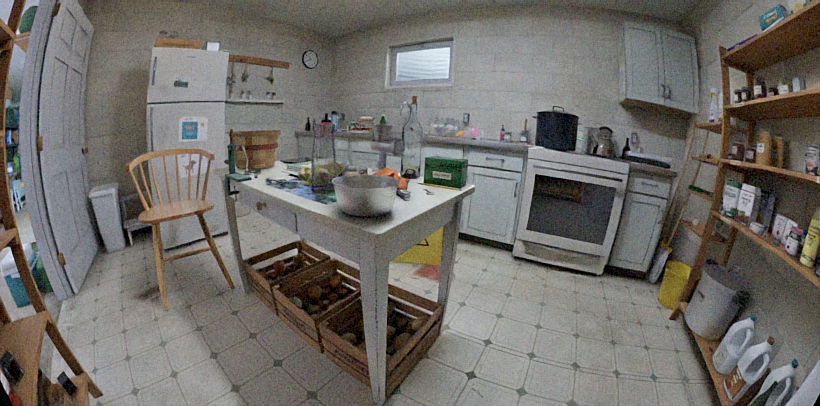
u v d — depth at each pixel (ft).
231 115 7.672
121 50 3.371
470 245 7.061
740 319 1.348
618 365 2.464
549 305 4.264
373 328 1.943
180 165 4.751
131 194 4.662
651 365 2.200
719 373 1.042
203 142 5.240
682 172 4.425
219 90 5.308
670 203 5.153
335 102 11.520
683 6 2.973
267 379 2.355
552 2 5.855
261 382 2.279
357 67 10.484
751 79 1.405
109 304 2.161
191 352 2.284
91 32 2.022
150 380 1.472
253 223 7.374
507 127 7.720
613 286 4.617
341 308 3.291
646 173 4.302
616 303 3.987
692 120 4.125
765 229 1.195
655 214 4.242
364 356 2.420
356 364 2.557
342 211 1.905
